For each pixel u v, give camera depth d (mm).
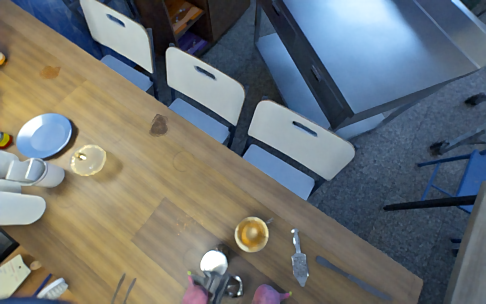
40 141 793
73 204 724
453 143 1695
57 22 1347
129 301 633
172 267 662
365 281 653
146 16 1658
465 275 872
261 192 741
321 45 1134
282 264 667
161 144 798
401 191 1723
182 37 2092
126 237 691
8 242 769
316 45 1134
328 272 660
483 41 1041
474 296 850
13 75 895
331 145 805
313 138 830
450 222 1649
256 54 2108
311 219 712
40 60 922
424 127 1914
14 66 910
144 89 1166
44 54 933
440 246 1593
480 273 875
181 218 711
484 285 862
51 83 885
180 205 725
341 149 791
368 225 1635
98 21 1066
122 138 806
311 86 1302
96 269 660
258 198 734
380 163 1800
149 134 812
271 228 702
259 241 636
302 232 698
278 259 671
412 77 1067
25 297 194
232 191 742
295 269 661
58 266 664
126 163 773
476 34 1055
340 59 1104
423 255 1571
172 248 680
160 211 718
